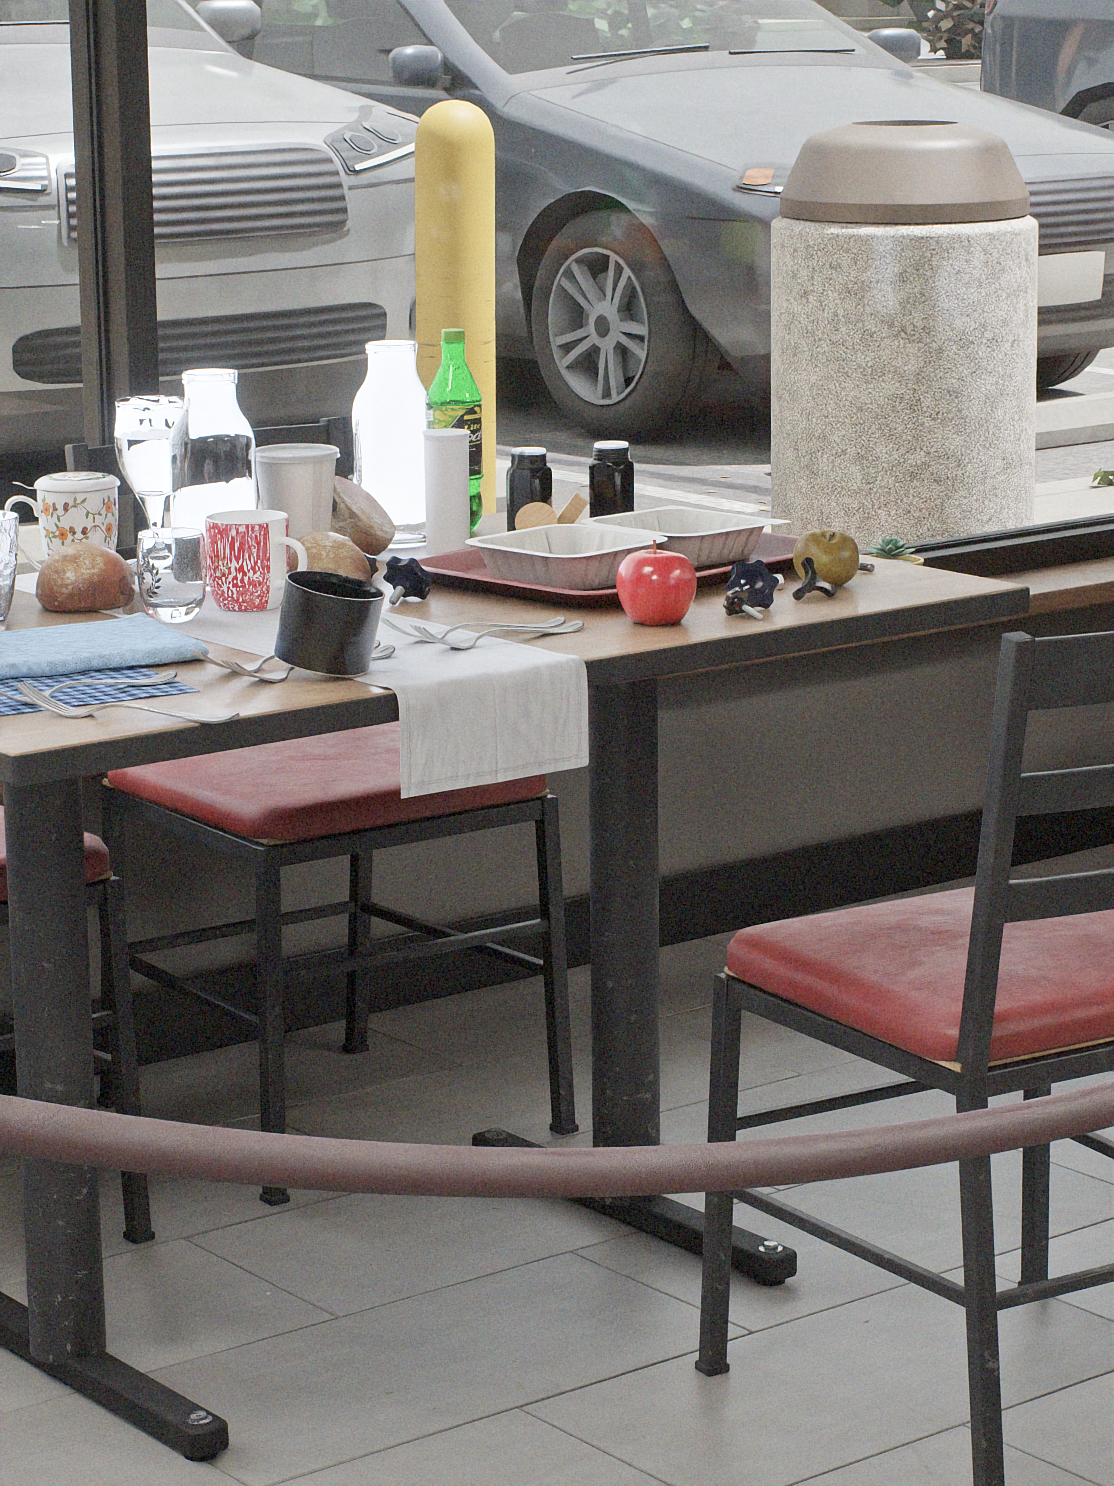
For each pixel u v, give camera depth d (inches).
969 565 215.33
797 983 135.47
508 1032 188.60
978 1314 128.84
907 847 214.33
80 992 139.74
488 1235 159.34
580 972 199.19
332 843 162.58
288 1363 145.31
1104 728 223.78
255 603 144.48
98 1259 142.52
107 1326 149.41
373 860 191.03
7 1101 69.17
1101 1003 130.65
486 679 131.99
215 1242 158.92
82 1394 142.41
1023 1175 150.76
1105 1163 167.45
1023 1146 86.75
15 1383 143.62
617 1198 159.25
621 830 155.56
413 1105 177.05
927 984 132.03
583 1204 163.04
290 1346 147.06
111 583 145.22
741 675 204.72
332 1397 141.88
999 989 131.15
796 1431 138.15
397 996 192.87
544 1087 179.53
